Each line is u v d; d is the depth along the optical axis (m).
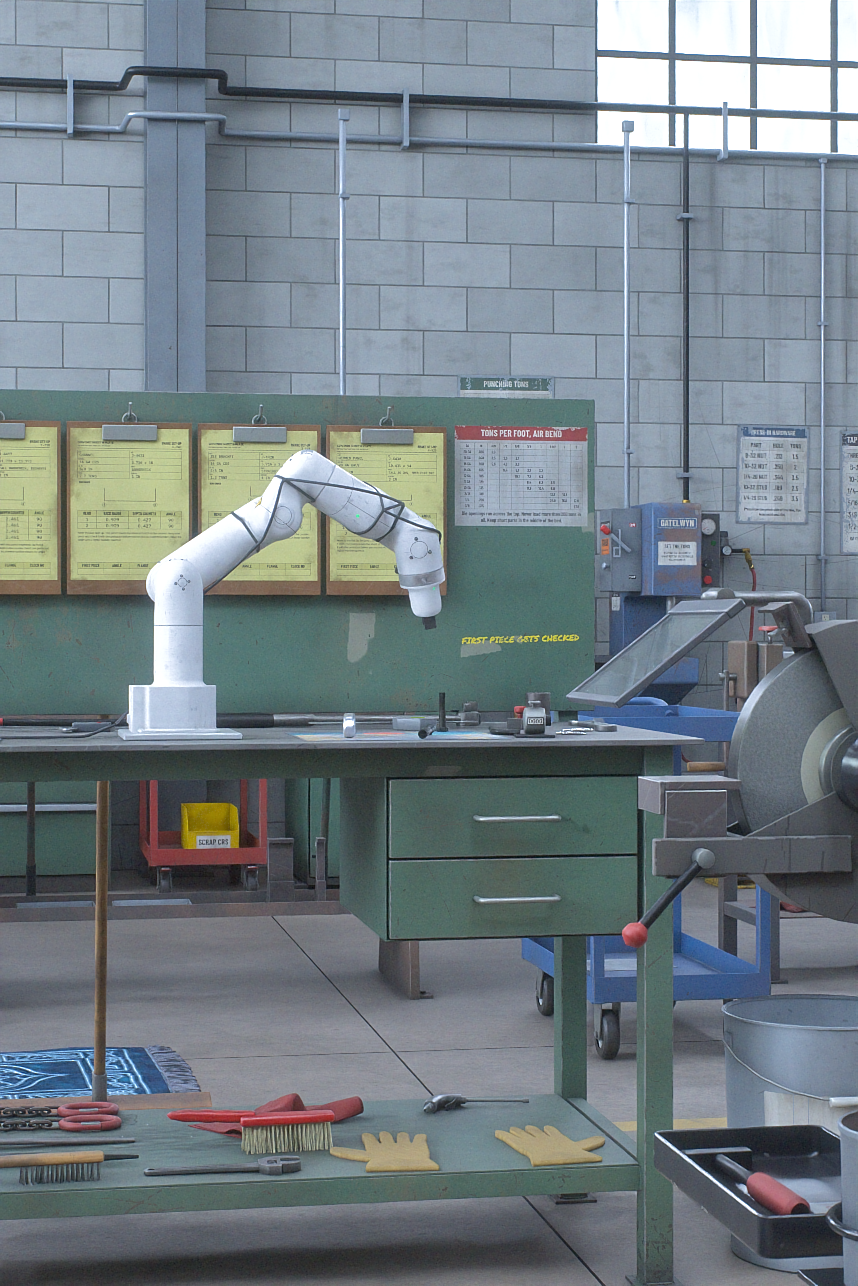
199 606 3.702
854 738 1.699
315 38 10.247
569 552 4.351
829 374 10.695
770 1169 1.453
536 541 4.340
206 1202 3.592
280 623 4.252
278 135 10.176
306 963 7.300
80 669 4.186
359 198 10.288
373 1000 6.573
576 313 10.473
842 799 1.706
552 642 4.346
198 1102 4.675
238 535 3.834
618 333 10.509
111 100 10.085
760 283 10.631
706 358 10.586
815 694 1.727
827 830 1.711
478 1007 6.450
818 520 10.690
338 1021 6.222
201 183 9.858
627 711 6.413
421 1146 3.810
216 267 10.174
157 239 9.825
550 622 4.346
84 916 6.513
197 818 9.610
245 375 10.200
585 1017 4.266
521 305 10.426
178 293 9.843
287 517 3.726
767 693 1.720
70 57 10.052
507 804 3.660
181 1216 4.159
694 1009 6.413
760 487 10.634
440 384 10.360
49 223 10.040
